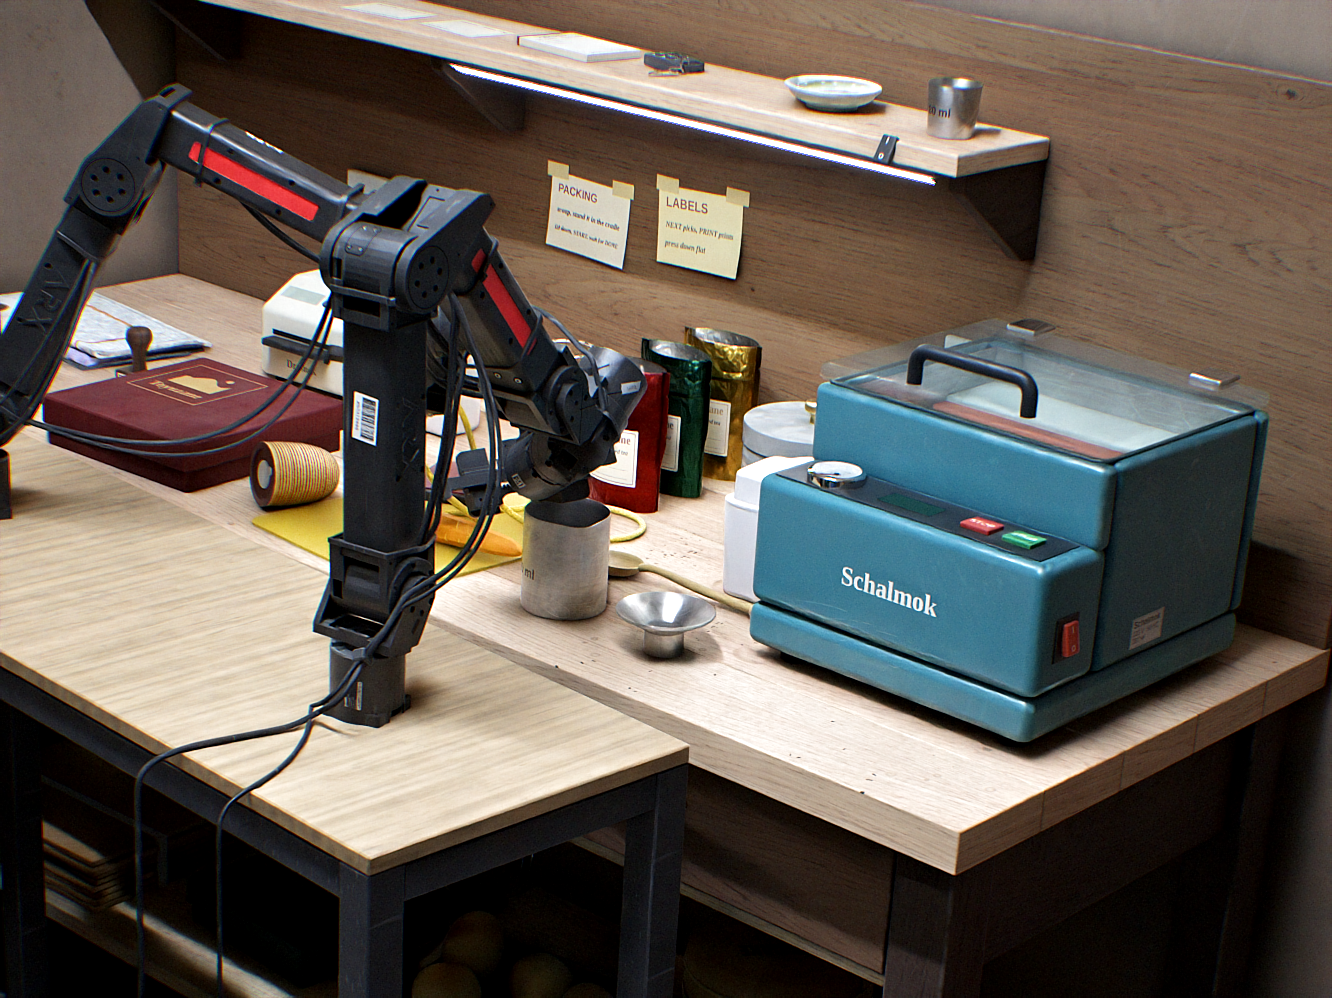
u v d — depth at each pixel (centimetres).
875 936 223.2
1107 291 256.6
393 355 203.6
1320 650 251.2
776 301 284.3
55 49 327.7
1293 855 262.0
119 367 309.7
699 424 276.7
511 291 213.9
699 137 285.4
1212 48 245.1
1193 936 260.7
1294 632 252.7
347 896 195.9
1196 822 250.2
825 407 236.0
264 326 306.0
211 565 244.9
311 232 238.6
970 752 224.0
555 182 301.1
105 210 237.4
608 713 219.6
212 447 271.0
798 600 234.1
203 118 237.3
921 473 230.8
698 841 234.2
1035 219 259.0
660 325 296.2
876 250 273.7
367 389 205.5
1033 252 260.5
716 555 264.3
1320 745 256.7
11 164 328.0
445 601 248.0
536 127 300.9
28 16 323.4
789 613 236.2
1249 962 268.8
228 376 290.7
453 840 198.6
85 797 331.6
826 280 279.0
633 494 273.6
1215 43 244.8
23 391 246.2
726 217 285.7
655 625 241.0
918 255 270.3
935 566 223.0
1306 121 238.2
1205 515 233.2
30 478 263.7
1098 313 257.9
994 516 226.9
